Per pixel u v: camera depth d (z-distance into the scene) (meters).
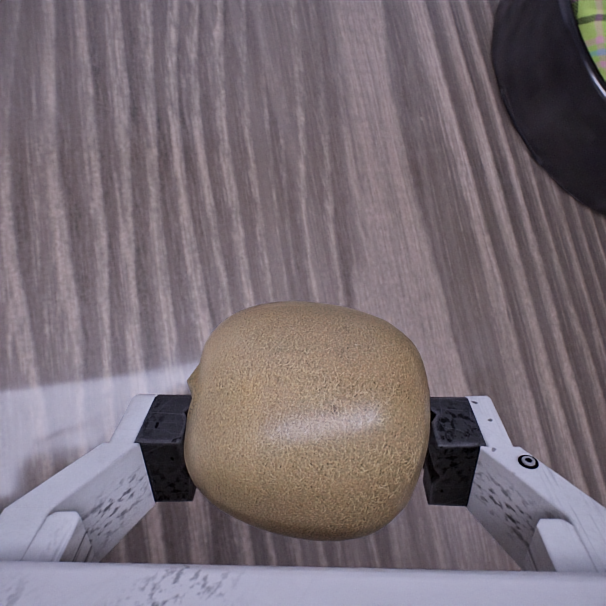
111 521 0.094
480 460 0.094
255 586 0.061
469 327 0.284
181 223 0.242
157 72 0.256
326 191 0.273
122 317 0.223
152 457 0.098
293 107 0.278
